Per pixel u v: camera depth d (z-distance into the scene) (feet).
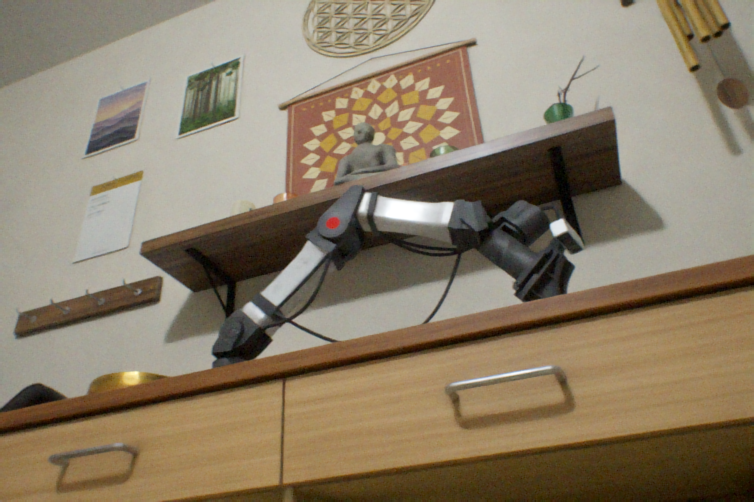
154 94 7.272
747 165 4.159
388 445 2.478
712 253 3.960
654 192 4.314
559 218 3.371
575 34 5.298
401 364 2.631
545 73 5.209
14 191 7.370
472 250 4.630
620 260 4.164
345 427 2.585
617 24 5.179
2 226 7.103
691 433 2.162
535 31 5.489
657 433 2.170
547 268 3.267
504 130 5.074
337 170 5.500
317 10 6.837
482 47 5.637
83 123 7.542
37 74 8.619
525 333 2.494
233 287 5.299
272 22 7.093
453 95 5.426
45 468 3.074
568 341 2.414
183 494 2.714
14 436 3.257
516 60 5.404
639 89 4.780
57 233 6.648
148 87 7.370
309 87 6.275
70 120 7.689
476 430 2.377
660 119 4.581
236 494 2.692
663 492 3.092
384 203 3.854
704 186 4.200
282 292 3.705
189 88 7.039
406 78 5.752
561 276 3.360
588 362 2.346
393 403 2.558
